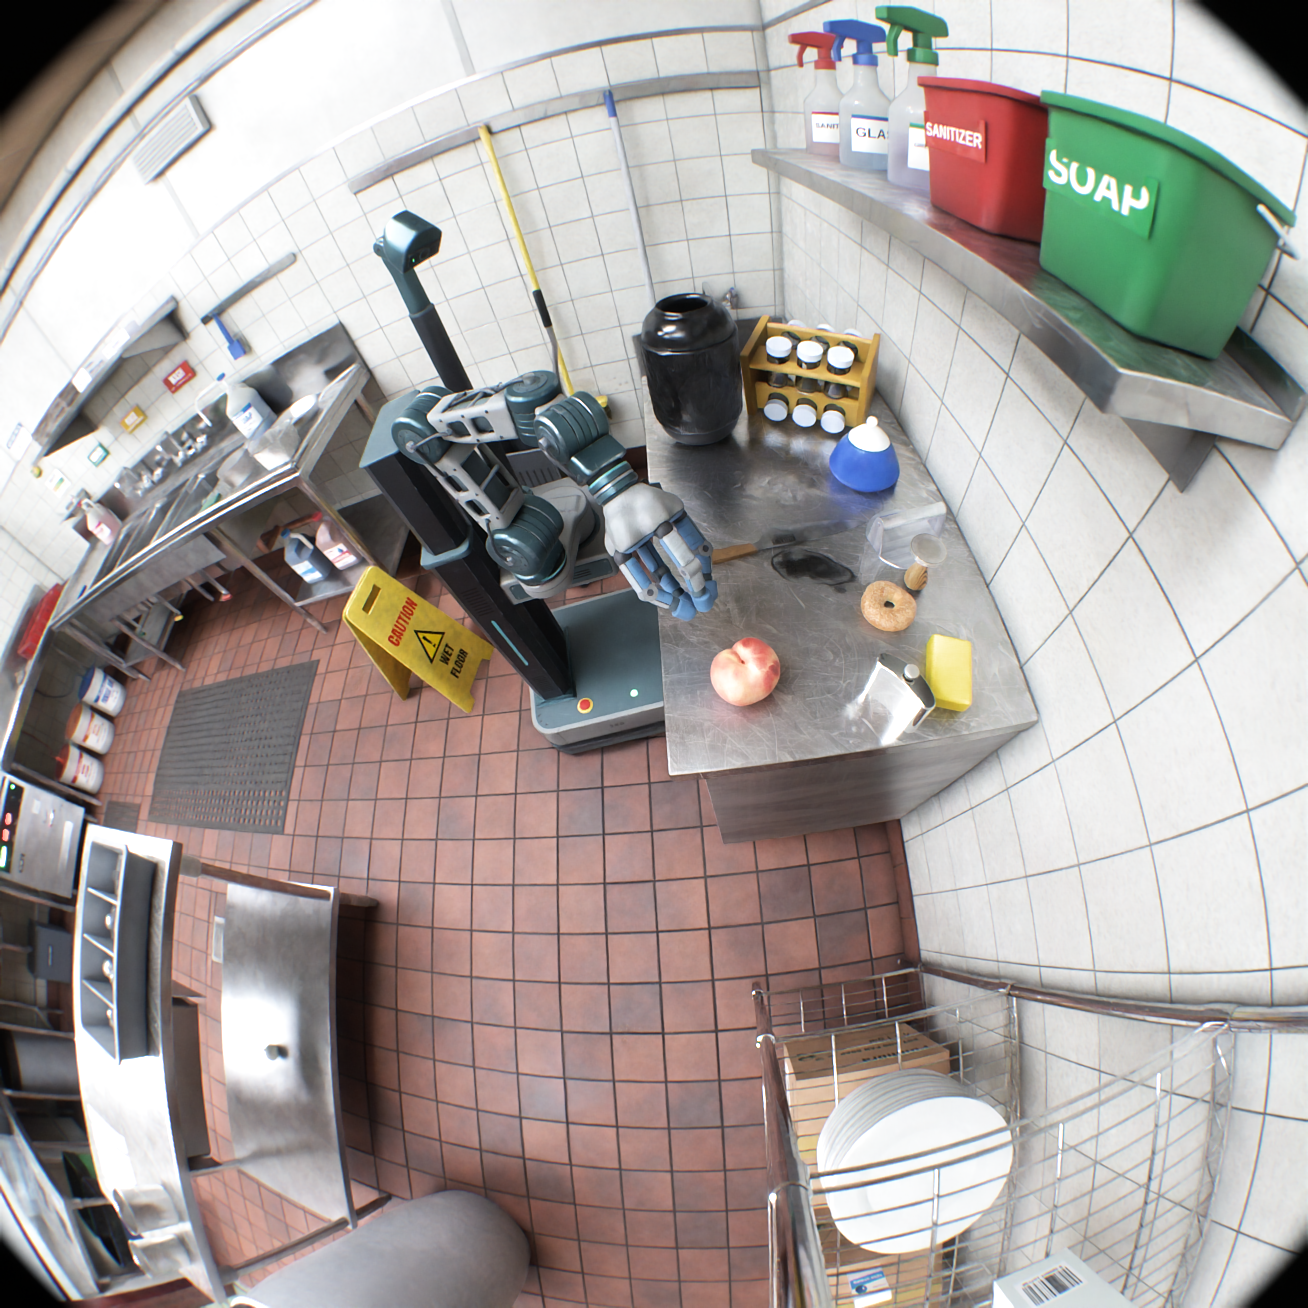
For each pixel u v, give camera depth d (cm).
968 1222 31.7
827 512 82.0
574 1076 118.9
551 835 156.2
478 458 71.1
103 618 168.6
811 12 39.1
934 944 100.4
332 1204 77.9
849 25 23.5
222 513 134.2
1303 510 13.9
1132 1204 17.0
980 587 70.3
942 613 69.4
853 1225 36.3
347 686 201.1
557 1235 90.8
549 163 103.5
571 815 158.3
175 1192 33.5
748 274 144.9
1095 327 17.1
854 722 64.5
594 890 145.9
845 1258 51.4
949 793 93.8
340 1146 90.4
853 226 78.5
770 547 79.7
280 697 206.5
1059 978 49.7
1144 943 33.8
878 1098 50.6
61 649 211.5
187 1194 34.9
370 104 69.0
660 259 139.5
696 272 144.5
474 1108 116.0
